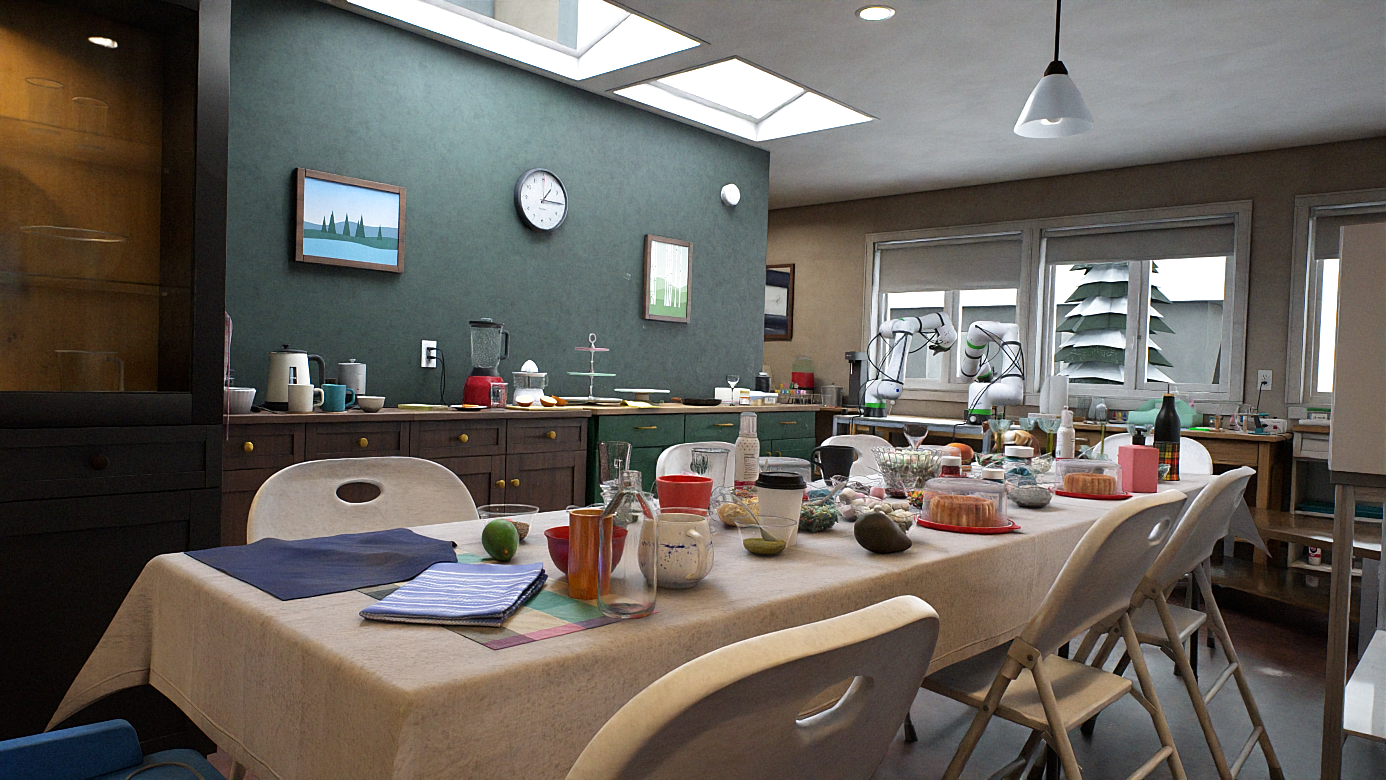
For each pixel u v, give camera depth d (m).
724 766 0.678
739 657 0.651
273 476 1.665
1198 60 3.840
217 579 1.211
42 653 1.892
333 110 3.573
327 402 3.192
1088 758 2.505
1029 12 3.399
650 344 4.950
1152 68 3.955
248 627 1.074
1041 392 6.017
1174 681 3.183
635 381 4.877
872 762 0.945
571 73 4.332
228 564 1.292
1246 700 2.427
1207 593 2.487
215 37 2.084
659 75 4.266
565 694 0.942
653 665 1.033
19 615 1.860
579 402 4.588
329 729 0.918
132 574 2.011
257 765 1.053
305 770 0.954
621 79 4.344
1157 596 2.162
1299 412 5.125
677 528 1.225
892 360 5.805
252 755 1.064
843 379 7.179
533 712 0.913
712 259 5.304
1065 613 1.607
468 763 0.864
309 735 0.952
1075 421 5.721
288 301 3.473
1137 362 5.840
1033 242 6.147
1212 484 2.131
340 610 1.081
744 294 5.539
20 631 1.862
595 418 4.103
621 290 4.771
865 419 5.793
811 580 1.320
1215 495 2.117
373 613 1.033
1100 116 4.688
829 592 1.279
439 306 3.964
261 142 3.374
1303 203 5.115
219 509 2.135
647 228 4.895
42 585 1.887
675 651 1.058
